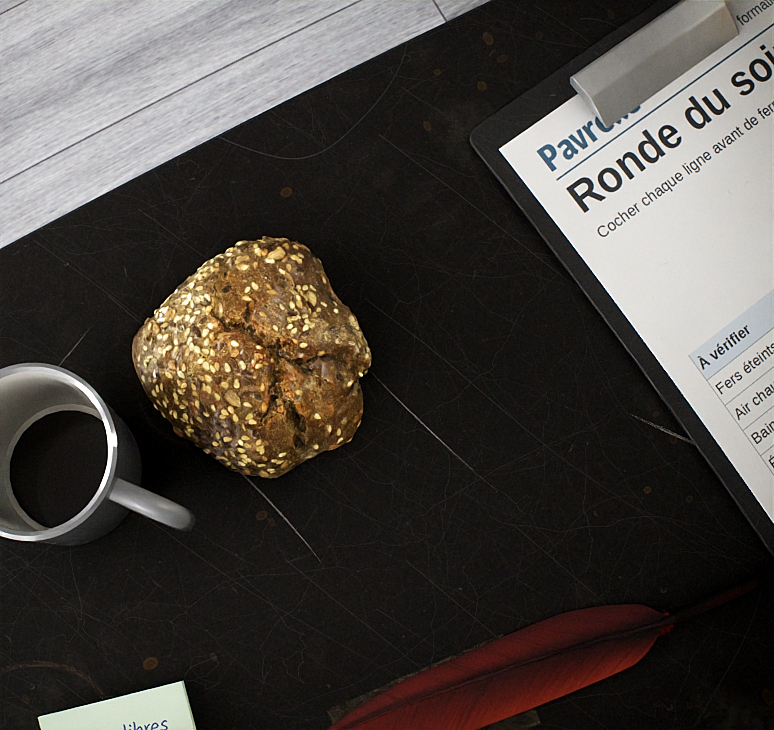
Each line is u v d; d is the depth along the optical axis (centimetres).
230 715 66.8
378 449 68.4
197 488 68.8
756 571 65.6
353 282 69.9
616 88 69.2
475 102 70.9
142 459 69.3
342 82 71.7
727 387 66.9
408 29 149.7
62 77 152.3
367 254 70.1
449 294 69.3
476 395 68.4
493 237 69.6
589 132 69.7
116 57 152.2
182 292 67.7
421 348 69.0
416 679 66.2
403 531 67.6
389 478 68.1
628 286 68.2
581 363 68.2
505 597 66.6
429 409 68.5
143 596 68.2
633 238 68.6
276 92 149.8
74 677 67.8
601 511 66.9
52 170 150.6
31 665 68.1
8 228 149.9
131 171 149.7
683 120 69.4
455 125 70.8
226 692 67.0
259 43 151.0
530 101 70.4
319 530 68.0
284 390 65.4
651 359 67.6
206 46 151.4
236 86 150.3
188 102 150.5
